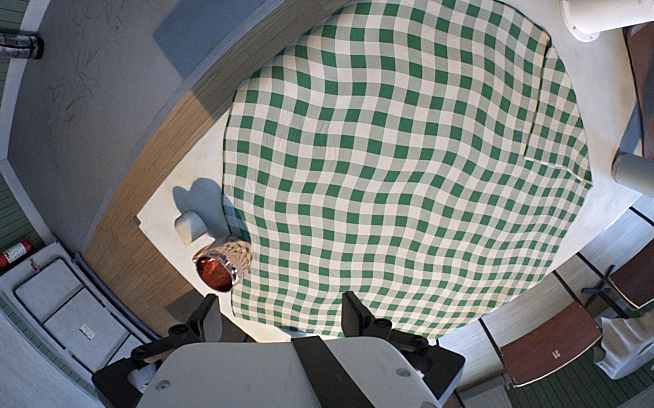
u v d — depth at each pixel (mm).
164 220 481
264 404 52
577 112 305
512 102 331
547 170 367
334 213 438
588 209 387
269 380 63
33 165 1337
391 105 358
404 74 338
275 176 419
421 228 436
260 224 460
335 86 351
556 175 368
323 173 410
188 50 979
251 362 72
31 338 1028
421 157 386
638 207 1045
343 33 316
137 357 75
